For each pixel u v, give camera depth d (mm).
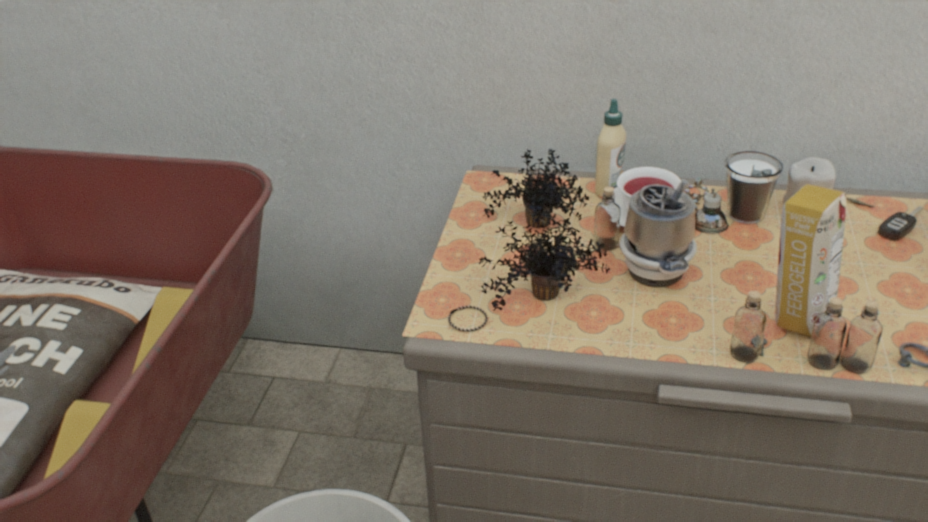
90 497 1101
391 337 2088
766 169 1460
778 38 1543
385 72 1716
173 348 1251
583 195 1591
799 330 1242
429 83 1712
